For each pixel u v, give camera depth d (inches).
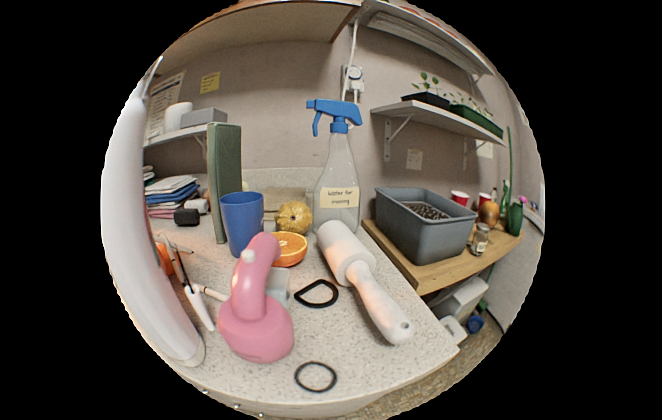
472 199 34.45
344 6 10.13
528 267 20.56
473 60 16.80
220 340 5.69
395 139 27.64
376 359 5.42
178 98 19.55
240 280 5.34
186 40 9.19
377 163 28.32
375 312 6.49
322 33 18.01
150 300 2.88
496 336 21.10
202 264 10.56
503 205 28.43
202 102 21.00
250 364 4.91
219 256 11.69
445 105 18.00
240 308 5.09
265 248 6.98
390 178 29.39
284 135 24.96
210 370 3.89
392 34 21.40
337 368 5.15
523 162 35.91
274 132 24.60
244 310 5.09
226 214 10.62
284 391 3.91
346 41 21.46
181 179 18.78
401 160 28.82
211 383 3.13
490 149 31.86
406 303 8.32
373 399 8.19
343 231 11.29
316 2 9.42
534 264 16.75
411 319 7.25
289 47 20.69
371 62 23.22
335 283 10.09
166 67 14.10
